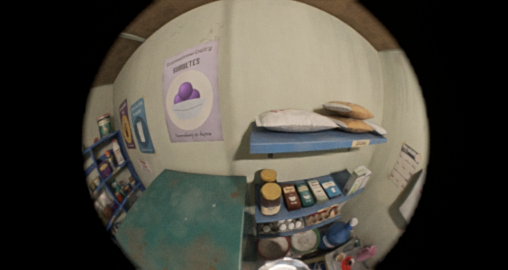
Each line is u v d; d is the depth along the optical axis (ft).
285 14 0.535
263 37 0.750
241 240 0.536
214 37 0.714
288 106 1.095
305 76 0.944
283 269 0.675
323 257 0.999
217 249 0.426
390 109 0.703
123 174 1.243
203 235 0.522
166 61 0.744
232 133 1.216
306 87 0.998
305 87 0.998
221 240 0.513
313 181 1.310
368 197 1.285
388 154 0.874
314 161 1.402
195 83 0.952
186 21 0.462
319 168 1.464
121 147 1.182
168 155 1.345
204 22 0.558
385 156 0.973
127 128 1.068
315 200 1.041
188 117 1.114
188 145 1.273
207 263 0.282
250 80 0.980
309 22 0.556
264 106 1.097
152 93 0.912
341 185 1.195
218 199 0.939
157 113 1.053
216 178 1.267
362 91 0.914
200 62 0.848
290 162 1.392
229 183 1.189
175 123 1.134
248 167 1.412
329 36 0.617
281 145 0.556
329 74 0.898
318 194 1.057
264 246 1.921
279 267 0.732
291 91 1.025
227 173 1.457
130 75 0.593
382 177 0.969
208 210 0.788
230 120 1.154
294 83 0.986
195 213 0.722
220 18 0.562
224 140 1.250
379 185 1.008
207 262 0.291
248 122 1.167
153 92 0.910
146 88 0.851
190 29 0.575
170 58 0.739
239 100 1.067
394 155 0.664
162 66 0.766
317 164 1.428
